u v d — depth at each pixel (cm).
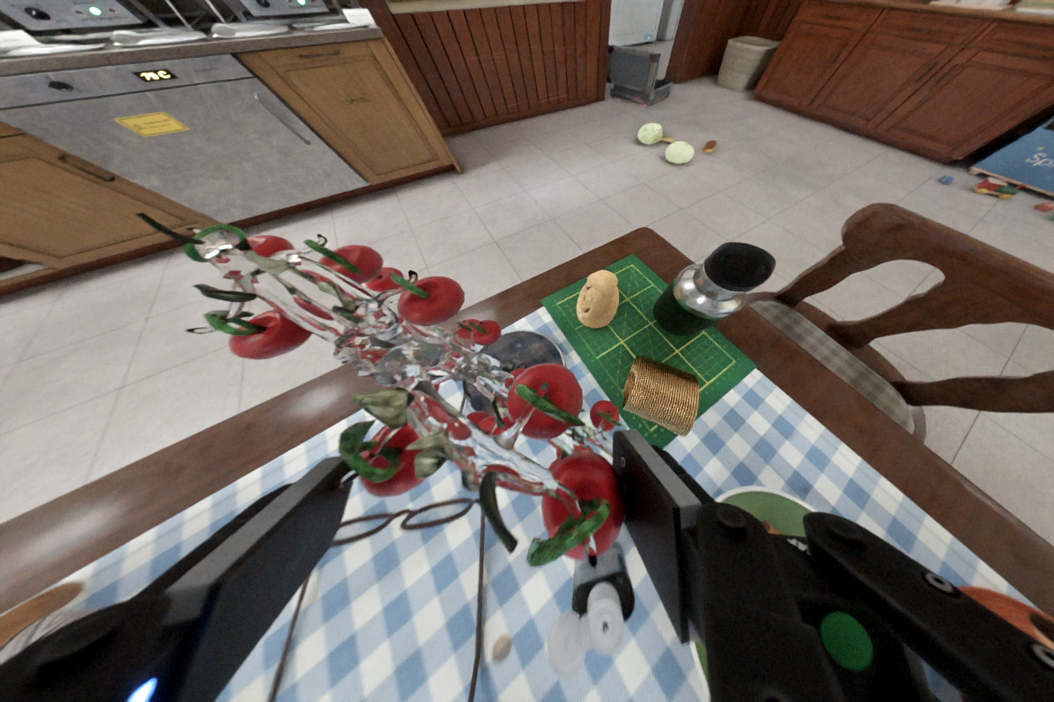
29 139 84.5
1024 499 73.7
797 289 64.2
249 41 90.6
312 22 109.0
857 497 25.6
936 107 174.9
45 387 90.2
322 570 22.3
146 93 87.8
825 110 221.2
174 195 110.3
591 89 244.9
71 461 77.5
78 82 80.1
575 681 19.1
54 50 76.8
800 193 164.7
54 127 83.9
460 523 24.2
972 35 151.3
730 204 157.2
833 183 172.0
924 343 102.7
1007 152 163.9
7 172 87.1
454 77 181.0
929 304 48.4
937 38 160.9
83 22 80.6
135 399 88.1
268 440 28.2
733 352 34.4
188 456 27.2
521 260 128.1
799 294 64.8
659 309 34.1
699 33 259.8
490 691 18.8
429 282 10.3
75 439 80.9
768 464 27.1
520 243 135.4
